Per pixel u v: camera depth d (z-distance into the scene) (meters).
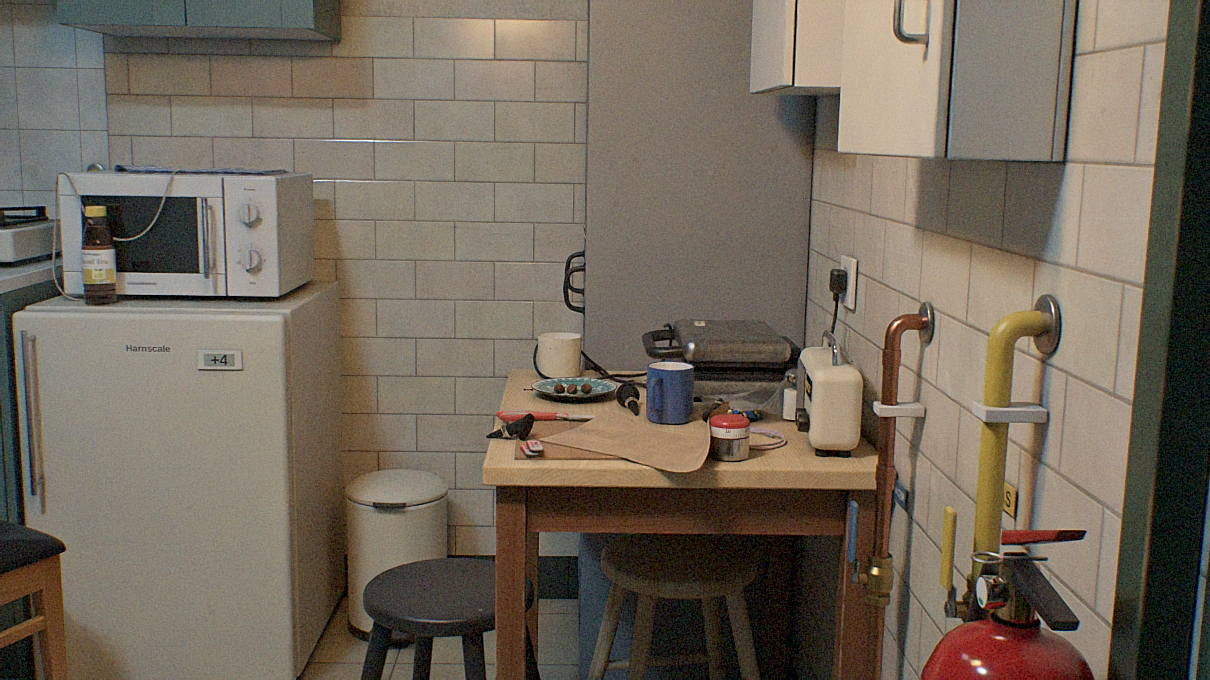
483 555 3.139
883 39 1.324
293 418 2.512
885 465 1.604
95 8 2.592
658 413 1.940
